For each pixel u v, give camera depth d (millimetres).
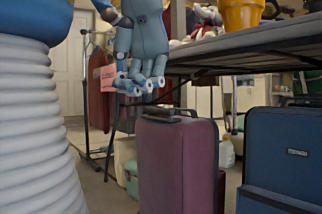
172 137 713
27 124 412
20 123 405
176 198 715
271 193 585
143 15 508
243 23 639
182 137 694
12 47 412
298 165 538
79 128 3880
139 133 886
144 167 870
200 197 729
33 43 445
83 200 552
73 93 3949
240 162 1898
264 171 620
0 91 385
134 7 500
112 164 1931
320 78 1421
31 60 441
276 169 588
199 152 712
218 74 1582
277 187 589
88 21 3996
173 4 1912
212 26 884
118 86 520
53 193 439
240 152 1925
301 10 3918
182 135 694
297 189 543
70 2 461
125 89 500
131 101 1852
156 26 518
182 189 702
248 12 628
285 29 452
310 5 484
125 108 1917
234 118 1996
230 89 5037
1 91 386
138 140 899
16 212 367
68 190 479
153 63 569
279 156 580
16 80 402
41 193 421
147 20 514
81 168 1821
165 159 746
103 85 1332
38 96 441
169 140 725
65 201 466
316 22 398
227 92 4995
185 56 737
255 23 643
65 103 3887
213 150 746
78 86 3991
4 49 389
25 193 385
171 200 733
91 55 1991
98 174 1689
